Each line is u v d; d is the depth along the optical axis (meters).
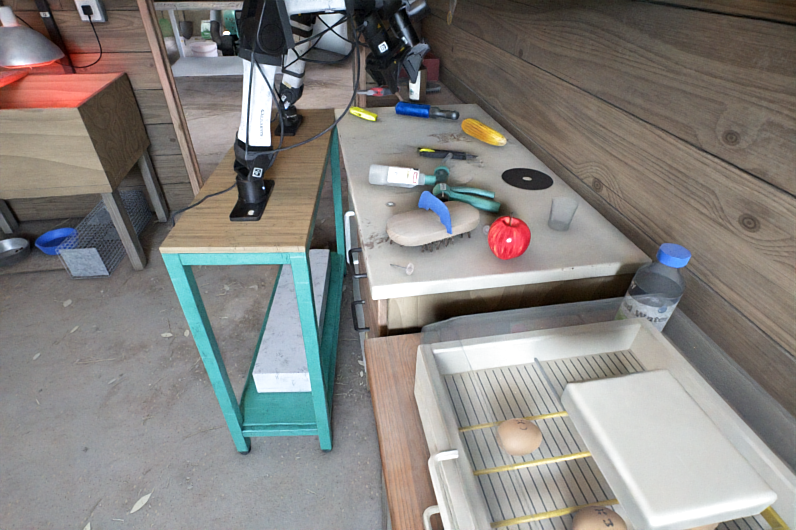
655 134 0.761
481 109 1.519
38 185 1.817
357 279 1.563
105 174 1.838
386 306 0.783
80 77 2.096
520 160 1.154
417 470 0.564
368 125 1.365
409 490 0.543
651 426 0.402
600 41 0.879
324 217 2.623
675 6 0.706
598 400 0.424
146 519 1.233
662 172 0.753
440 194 0.914
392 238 0.783
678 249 0.654
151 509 1.255
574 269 0.768
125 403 1.542
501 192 1.000
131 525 1.220
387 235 0.843
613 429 0.399
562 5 0.998
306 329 1.049
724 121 0.628
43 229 2.471
